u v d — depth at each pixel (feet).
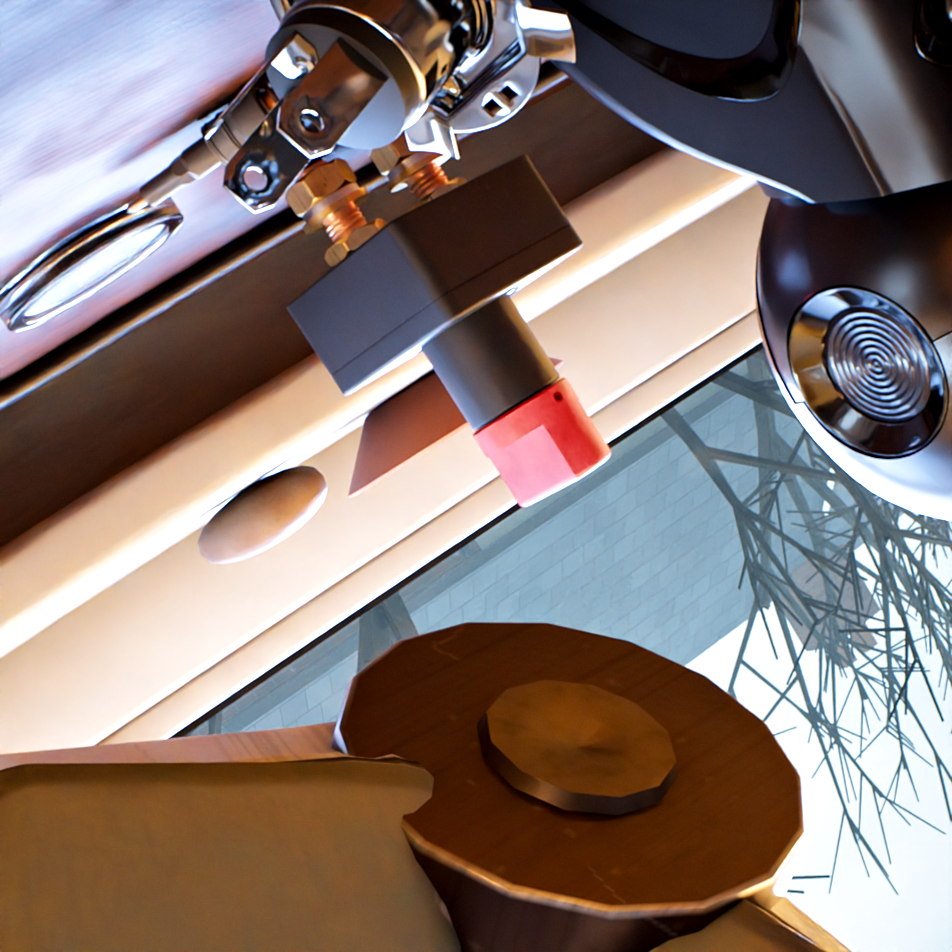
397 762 0.170
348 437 2.731
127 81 0.984
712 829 0.172
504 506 2.863
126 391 2.025
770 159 1.006
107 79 0.956
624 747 0.178
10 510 1.979
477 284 1.551
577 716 0.181
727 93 0.999
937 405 1.008
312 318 1.649
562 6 1.038
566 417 1.633
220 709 2.746
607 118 2.233
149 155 1.191
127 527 1.893
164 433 2.037
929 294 0.971
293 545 2.697
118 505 1.891
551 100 2.209
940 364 0.984
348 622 2.815
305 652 2.791
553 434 1.629
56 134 1.000
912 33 0.911
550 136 2.206
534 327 2.835
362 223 1.600
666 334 2.909
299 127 0.740
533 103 2.071
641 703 0.187
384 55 0.758
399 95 0.770
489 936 0.164
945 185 0.961
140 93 1.025
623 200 2.093
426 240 1.532
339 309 1.619
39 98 0.913
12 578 1.853
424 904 0.164
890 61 0.922
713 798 0.176
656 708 0.187
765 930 0.165
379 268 1.557
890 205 0.977
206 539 2.115
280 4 0.838
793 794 0.179
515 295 2.044
